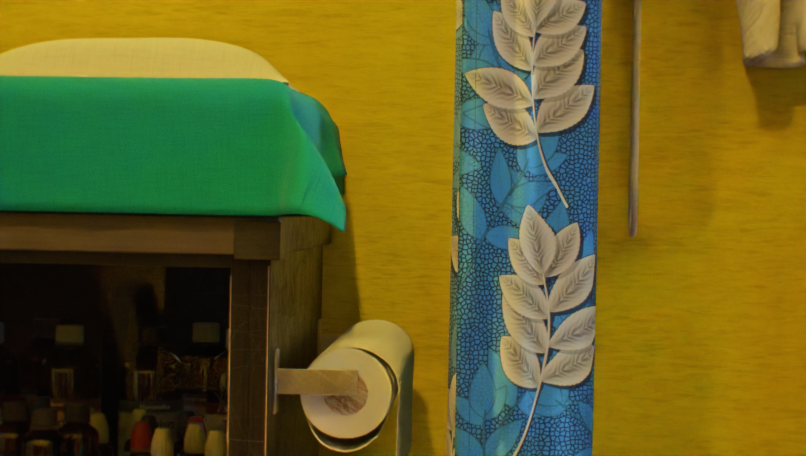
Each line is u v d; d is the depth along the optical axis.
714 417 2.490
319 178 1.768
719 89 2.486
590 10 1.940
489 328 1.908
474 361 1.904
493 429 1.910
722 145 2.487
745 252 2.487
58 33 2.511
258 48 2.504
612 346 2.493
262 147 1.808
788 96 2.483
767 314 2.487
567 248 1.934
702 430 2.491
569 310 1.935
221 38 2.505
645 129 2.489
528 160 1.918
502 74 1.910
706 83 2.486
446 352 2.500
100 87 1.813
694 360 2.490
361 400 1.920
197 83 1.815
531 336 1.921
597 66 1.946
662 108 2.488
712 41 2.486
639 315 2.492
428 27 2.497
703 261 2.489
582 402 1.943
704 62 2.486
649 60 2.488
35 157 1.814
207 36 2.505
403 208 2.500
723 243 2.488
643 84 2.489
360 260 2.502
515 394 1.916
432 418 2.501
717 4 2.485
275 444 1.930
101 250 1.826
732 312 2.488
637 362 2.493
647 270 2.491
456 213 2.006
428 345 2.500
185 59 2.241
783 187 2.485
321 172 1.773
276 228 1.818
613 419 2.494
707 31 2.486
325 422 1.921
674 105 2.488
